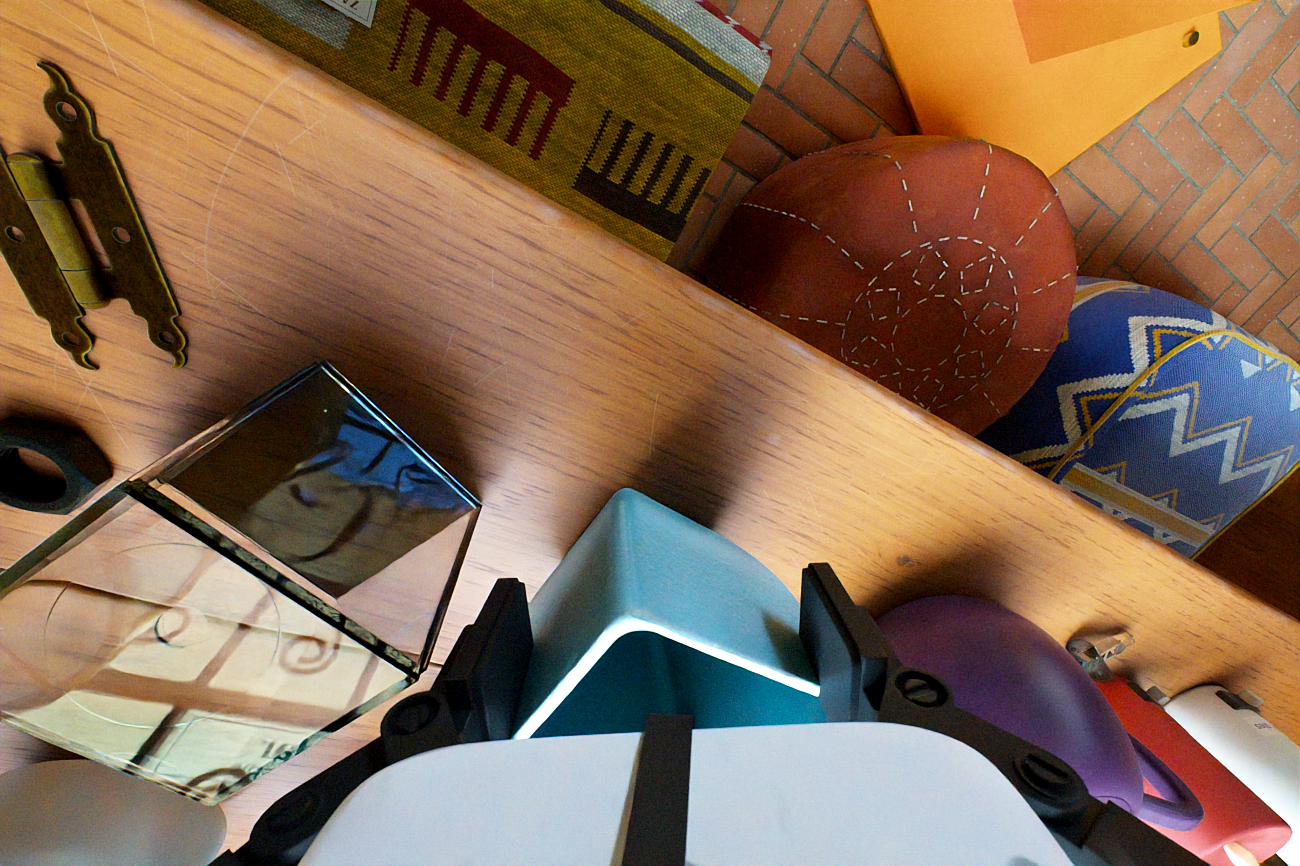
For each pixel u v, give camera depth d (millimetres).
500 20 385
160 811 203
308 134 134
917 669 104
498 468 187
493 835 62
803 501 215
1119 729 187
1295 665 340
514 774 70
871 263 536
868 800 64
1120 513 724
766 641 133
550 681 120
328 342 158
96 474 161
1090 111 770
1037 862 58
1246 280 962
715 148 447
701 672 195
